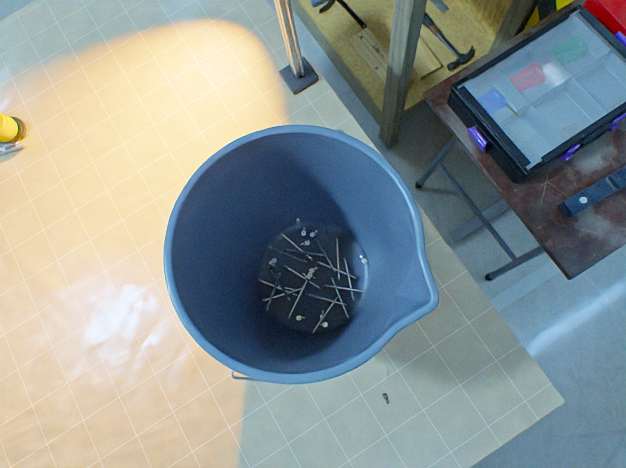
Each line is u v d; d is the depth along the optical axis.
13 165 0.864
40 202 0.837
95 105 0.880
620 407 1.448
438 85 1.127
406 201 0.484
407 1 1.004
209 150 0.829
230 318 0.582
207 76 0.871
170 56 0.891
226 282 0.634
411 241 0.489
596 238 0.992
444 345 0.700
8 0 2.154
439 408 0.678
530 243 1.610
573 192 1.024
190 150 0.833
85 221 0.818
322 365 0.468
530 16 1.408
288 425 0.693
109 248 0.799
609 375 1.475
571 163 1.041
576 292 1.552
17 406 0.743
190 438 0.703
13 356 0.766
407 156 1.743
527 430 1.458
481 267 1.606
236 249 0.672
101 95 0.884
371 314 0.618
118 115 0.868
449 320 0.709
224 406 0.710
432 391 0.685
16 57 0.930
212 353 0.462
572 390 1.475
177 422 0.711
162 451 0.702
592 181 1.026
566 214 1.001
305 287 0.740
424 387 0.687
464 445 0.661
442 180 1.704
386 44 1.697
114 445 0.712
